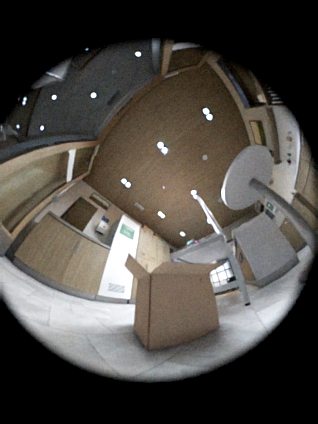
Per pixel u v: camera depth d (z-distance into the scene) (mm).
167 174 2122
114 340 148
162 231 3665
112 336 175
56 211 1341
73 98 856
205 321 215
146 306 271
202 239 3951
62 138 666
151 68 609
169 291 316
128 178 2221
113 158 1884
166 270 339
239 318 168
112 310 609
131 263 453
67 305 335
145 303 291
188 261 1257
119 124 1402
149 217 3137
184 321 219
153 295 290
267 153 361
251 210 2733
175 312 248
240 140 1323
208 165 1884
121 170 2081
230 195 688
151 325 195
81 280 822
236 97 632
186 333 174
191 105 1083
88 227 1779
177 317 232
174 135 1538
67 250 891
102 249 1303
